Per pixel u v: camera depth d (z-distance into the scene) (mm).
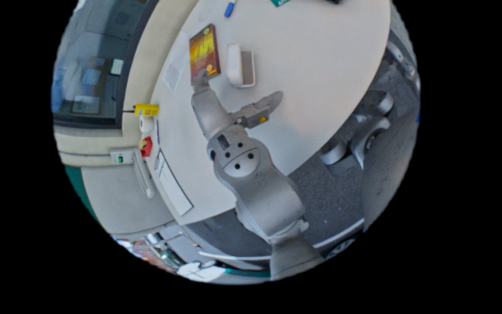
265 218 61
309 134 198
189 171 382
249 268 857
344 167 242
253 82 269
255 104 177
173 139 446
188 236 1848
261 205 68
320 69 193
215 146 120
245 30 290
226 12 310
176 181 429
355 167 630
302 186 870
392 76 145
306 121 203
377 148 109
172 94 466
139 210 557
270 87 247
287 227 75
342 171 252
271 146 236
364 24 131
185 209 399
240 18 302
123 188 611
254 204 70
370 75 136
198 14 422
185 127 400
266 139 243
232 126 134
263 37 261
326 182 756
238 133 125
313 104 198
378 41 116
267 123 245
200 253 1682
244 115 165
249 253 984
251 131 264
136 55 456
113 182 575
